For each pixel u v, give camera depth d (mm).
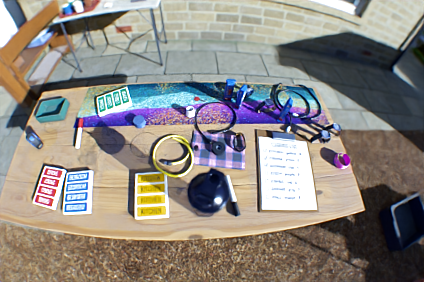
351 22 2043
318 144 715
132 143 650
